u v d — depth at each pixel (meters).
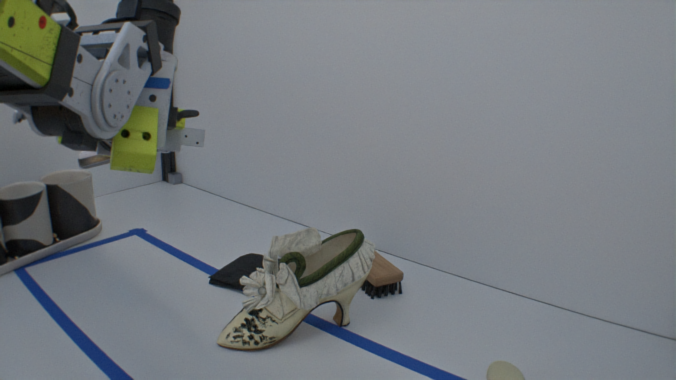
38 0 0.670
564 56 0.692
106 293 0.760
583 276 0.738
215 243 0.982
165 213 1.128
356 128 0.956
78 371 0.559
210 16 1.157
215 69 1.180
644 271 0.672
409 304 0.784
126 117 0.358
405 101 0.879
